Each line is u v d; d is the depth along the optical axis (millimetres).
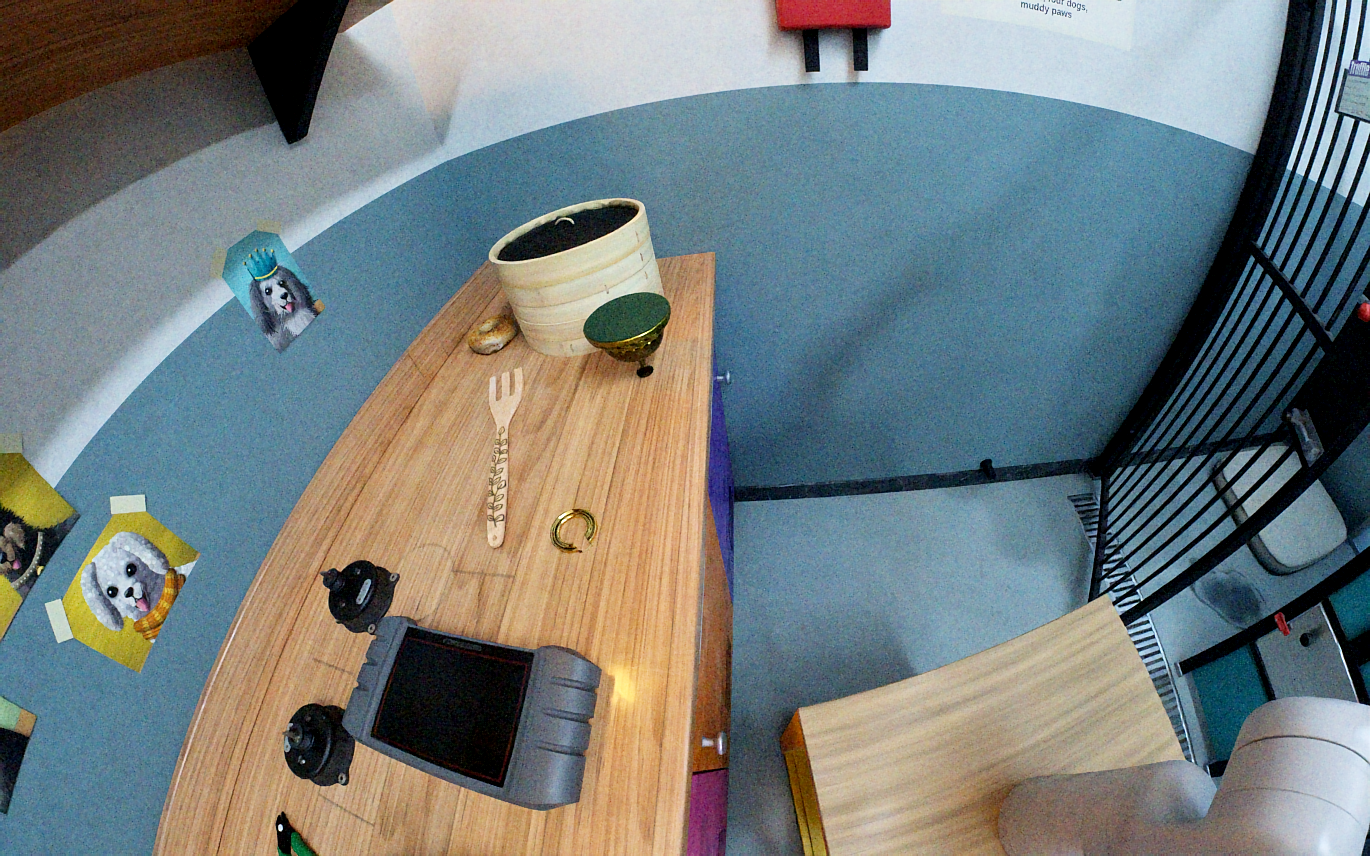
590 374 579
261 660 300
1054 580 1010
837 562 1230
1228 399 882
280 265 374
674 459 447
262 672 297
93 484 165
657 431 480
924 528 1245
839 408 1107
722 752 463
